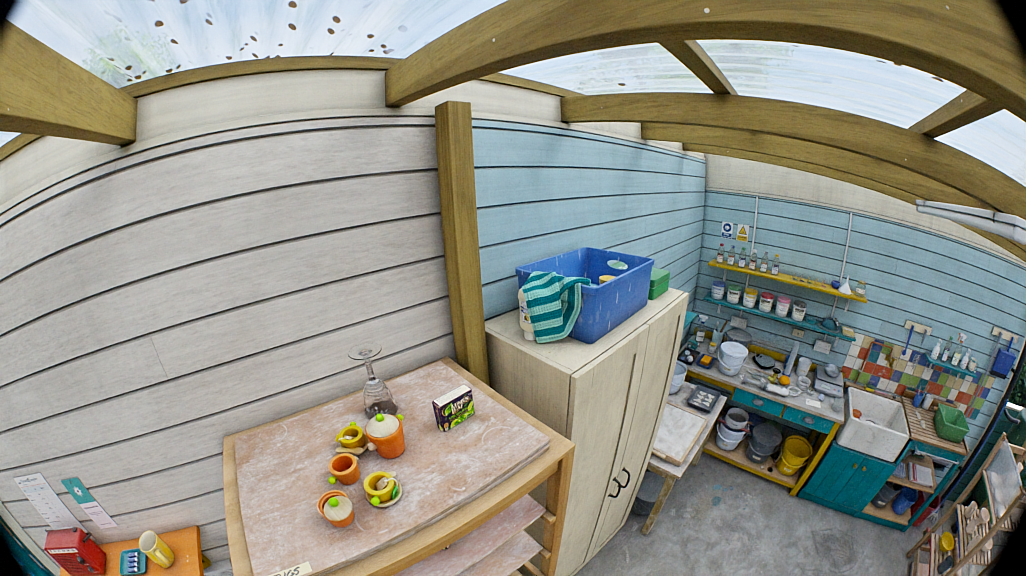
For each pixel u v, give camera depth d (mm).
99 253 296
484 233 966
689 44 419
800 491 1483
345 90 617
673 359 1239
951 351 715
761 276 1950
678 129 1326
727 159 2101
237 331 560
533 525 1090
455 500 457
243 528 335
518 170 997
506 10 341
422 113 748
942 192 398
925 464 689
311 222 638
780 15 132
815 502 1359
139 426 376
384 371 838
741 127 642
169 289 436
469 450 572
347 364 761
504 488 505
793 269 1869
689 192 2062
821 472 1340
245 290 562
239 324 562
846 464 1177
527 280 910
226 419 551
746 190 2050
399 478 497
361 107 655
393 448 530
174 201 414
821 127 473
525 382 879
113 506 257
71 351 239
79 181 224
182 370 469
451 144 724
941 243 782
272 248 589
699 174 2164
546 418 844
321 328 700
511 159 969
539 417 869
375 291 779
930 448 599
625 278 898
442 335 947
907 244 1049
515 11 331
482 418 662
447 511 445
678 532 1604
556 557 776
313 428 602
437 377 817
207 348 512
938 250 814
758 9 143
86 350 275
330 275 693
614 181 1367
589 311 829
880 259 1260
